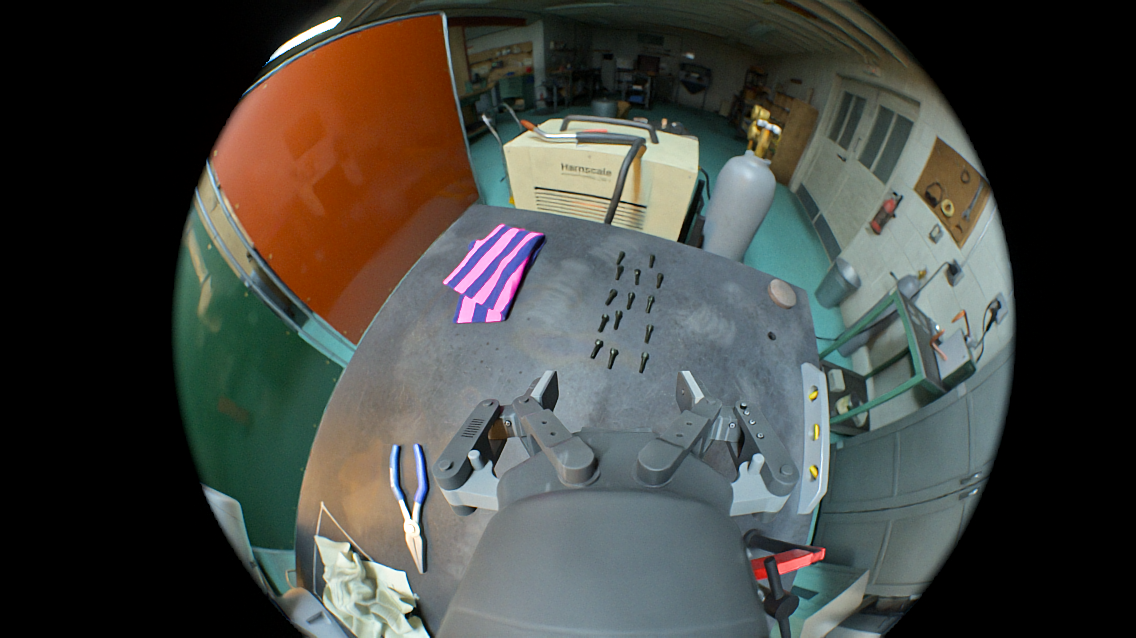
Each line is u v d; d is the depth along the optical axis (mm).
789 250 1812
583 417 285
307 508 156
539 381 151
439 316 351
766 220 2030
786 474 63
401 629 82
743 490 70
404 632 80
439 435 262
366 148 687
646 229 670
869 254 1141
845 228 1535
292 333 606
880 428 584
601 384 306
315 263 670
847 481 661
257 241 315
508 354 323
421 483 221
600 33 3978
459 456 83
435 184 1254
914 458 320
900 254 793
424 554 178
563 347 330
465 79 2381
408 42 450
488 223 468
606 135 517
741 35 1928
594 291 378
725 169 548
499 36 2716
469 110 2875
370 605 89
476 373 307
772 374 313
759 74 2967
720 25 1759
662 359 324
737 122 3962
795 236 1950
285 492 428
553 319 352
